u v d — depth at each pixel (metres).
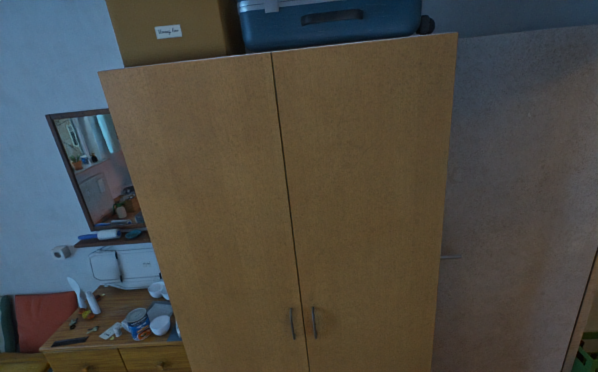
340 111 0.887
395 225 1.019
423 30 0.935
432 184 0.962
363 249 1.058
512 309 1.640
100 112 1.476
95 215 1.697
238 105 0.890
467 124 1.288
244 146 0.935
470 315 1.664
